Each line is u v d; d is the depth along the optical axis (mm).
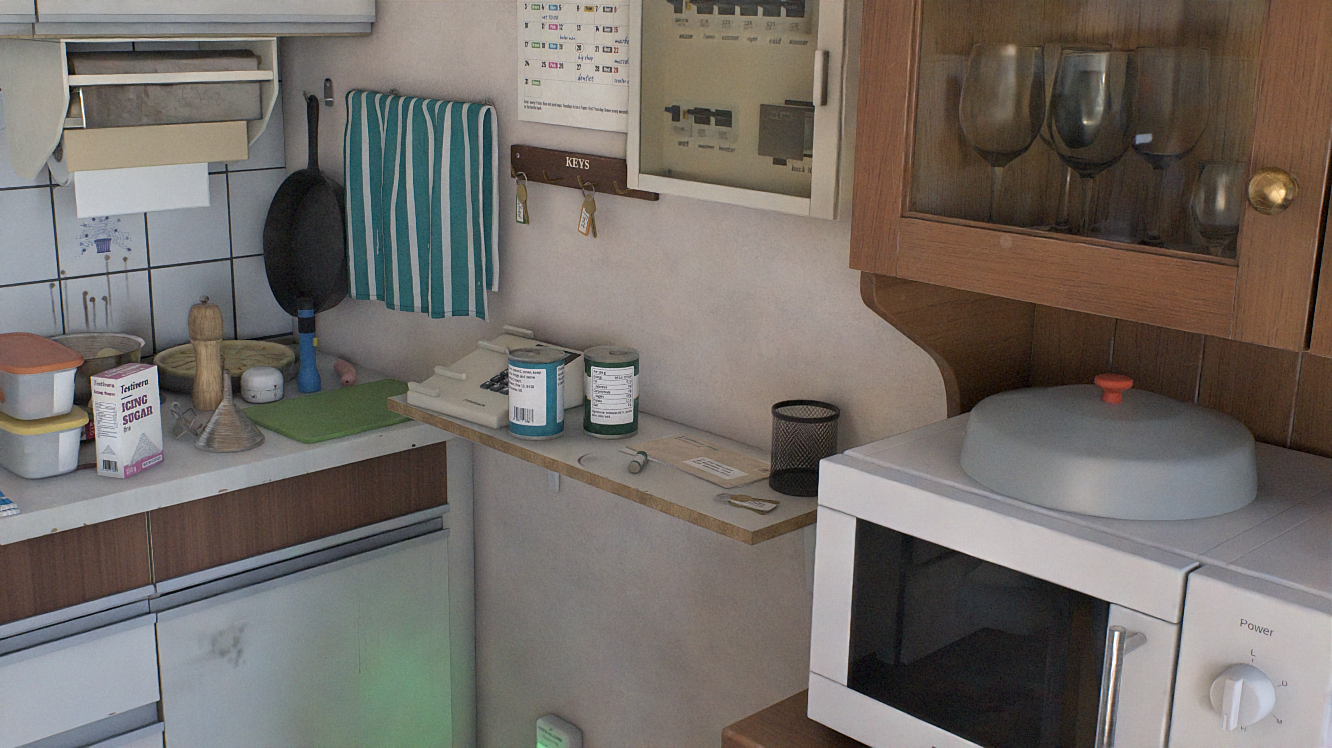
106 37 2109
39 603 1912
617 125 2011
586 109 2051
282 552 2149
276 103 2644
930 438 1363
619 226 2052
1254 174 1037
